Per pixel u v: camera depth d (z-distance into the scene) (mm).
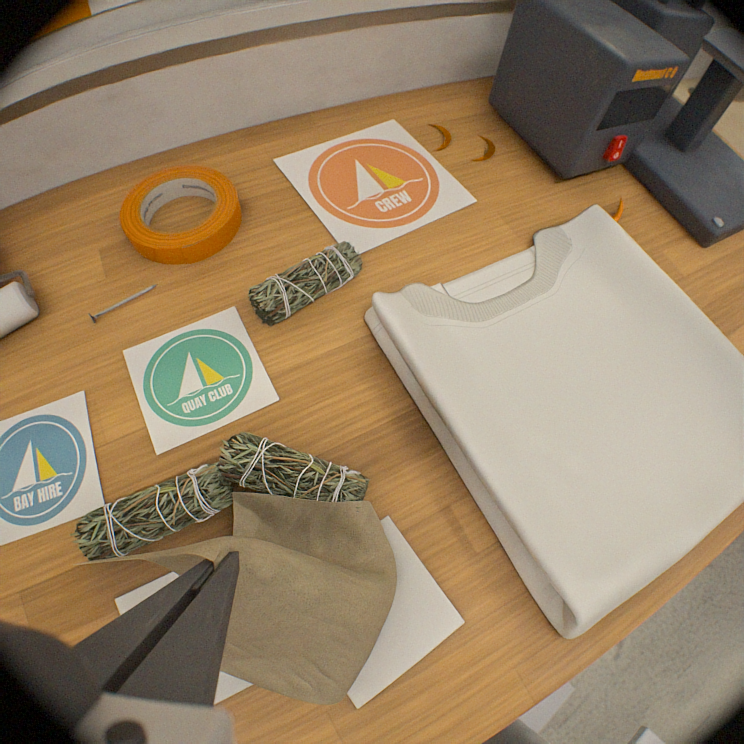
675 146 531
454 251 444
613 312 415
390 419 358
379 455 344
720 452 346
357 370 375
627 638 1003
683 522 318
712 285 465
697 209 477
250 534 303
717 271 477
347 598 229
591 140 443
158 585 282
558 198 497
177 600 130
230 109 475
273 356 373
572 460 341
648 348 397
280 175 469
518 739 504
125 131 433
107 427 331
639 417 371
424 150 507
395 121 527
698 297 454
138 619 117
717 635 1015
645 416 371
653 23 433
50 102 362
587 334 405
